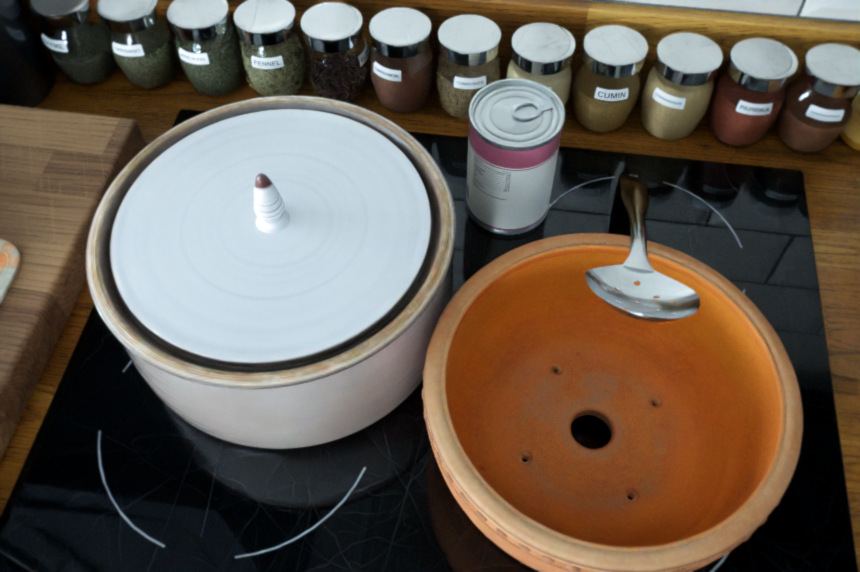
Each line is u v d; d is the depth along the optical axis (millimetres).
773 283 682
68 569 560
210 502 585
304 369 508
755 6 716
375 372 542
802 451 600
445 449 499
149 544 569
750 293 677
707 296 575
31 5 759
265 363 513
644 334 627
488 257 701
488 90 661
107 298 539
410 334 544
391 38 727
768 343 537
